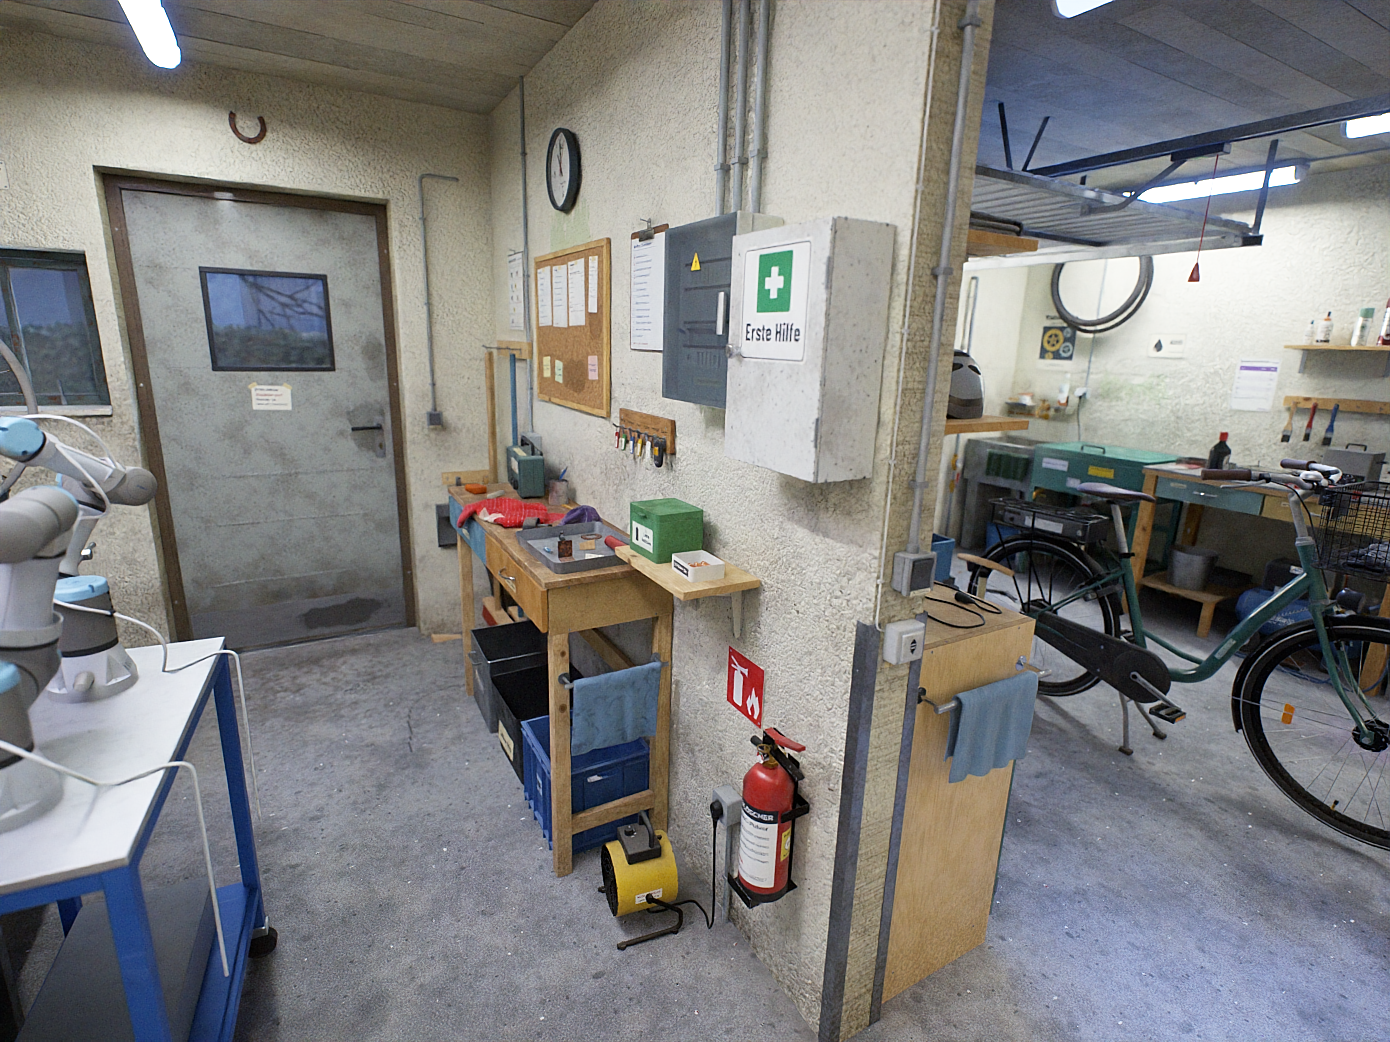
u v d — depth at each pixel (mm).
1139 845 2167
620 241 2031
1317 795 2443
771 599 1532
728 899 1813
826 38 1223
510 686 2593
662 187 1784
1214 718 2940
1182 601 4327
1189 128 2977
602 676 1821
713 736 1824
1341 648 2136
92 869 872
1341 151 3242
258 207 2916
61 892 864
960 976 1695
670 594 1936
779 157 1366
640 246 1901
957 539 5404
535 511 2268
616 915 1747
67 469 1221
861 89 1162
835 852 1411
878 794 1393
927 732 1470
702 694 1857
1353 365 3598
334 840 2082
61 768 919
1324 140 3076
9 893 842
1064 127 3017
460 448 3365
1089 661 2817
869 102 1150
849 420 1165
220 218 2861
